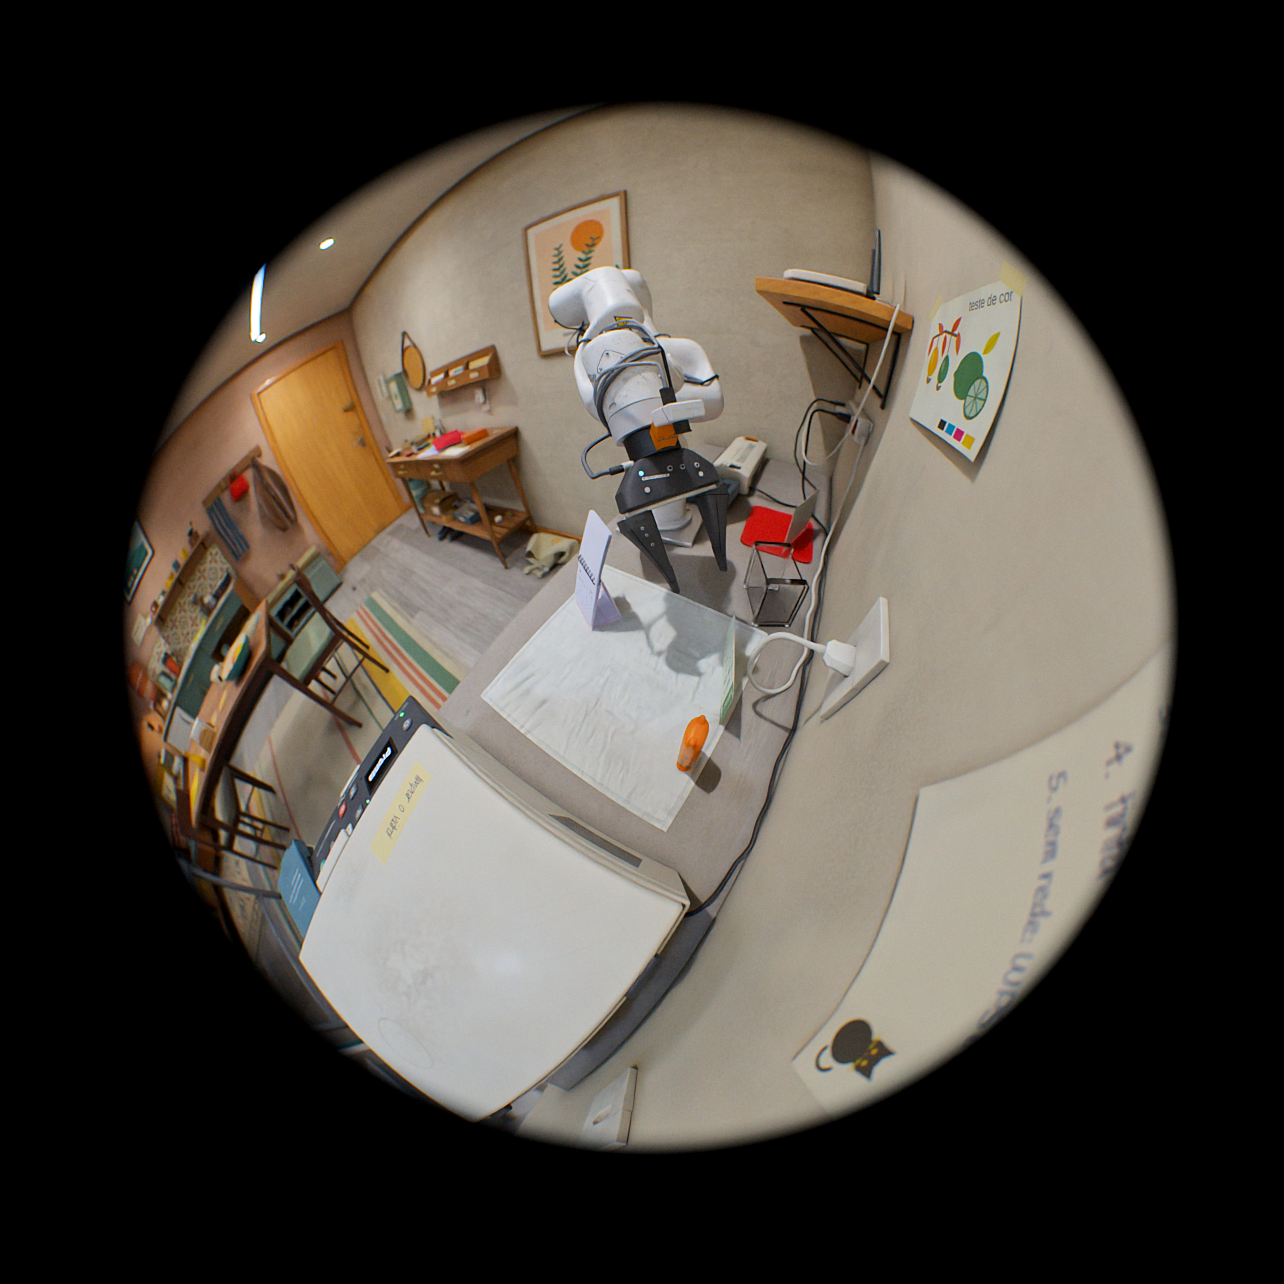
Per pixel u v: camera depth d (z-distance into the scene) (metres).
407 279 0.581
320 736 1.046
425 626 1.537
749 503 0.739
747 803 0.330
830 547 0.610
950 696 0.102
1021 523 0.062
